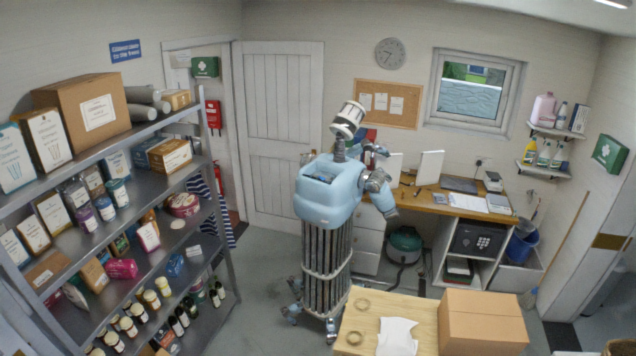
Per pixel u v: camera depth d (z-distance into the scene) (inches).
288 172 110.98
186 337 74.63
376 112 98.31
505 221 77.89
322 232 62.74
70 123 34.51
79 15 40.80
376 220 90.51
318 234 63.55
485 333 38.99
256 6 91.72
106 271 46.52
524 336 37.60
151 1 56.49
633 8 27.45
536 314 85.15
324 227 60.61
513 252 92.53
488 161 94.07
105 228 42.16
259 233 124.92
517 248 90.59
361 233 94.37
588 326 77.04
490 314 42.09
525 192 96.27
